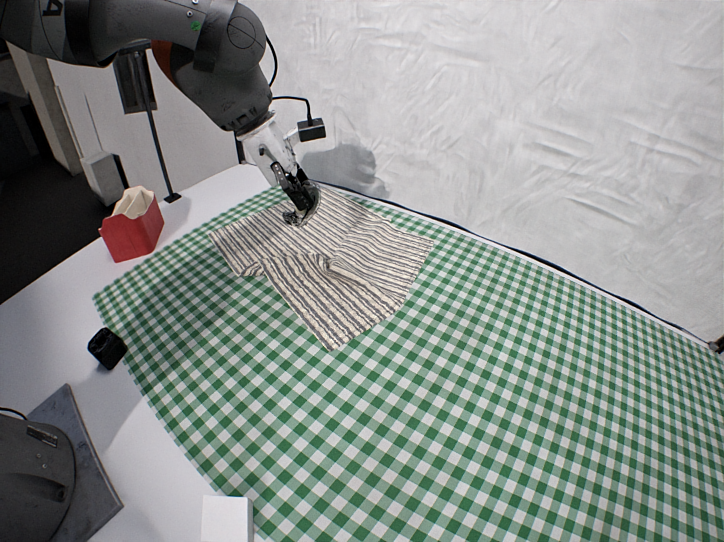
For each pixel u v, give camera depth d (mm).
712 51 245
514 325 569
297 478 362
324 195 982
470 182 753
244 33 268
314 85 842
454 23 520
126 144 2239
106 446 354
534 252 742
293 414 440
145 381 461
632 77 368
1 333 499
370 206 931
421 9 536
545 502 308
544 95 503
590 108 460
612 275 606
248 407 445
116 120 2118
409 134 775
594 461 338
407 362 515
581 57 409
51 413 361
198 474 350
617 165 483
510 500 320
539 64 469
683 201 410
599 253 609
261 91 362
